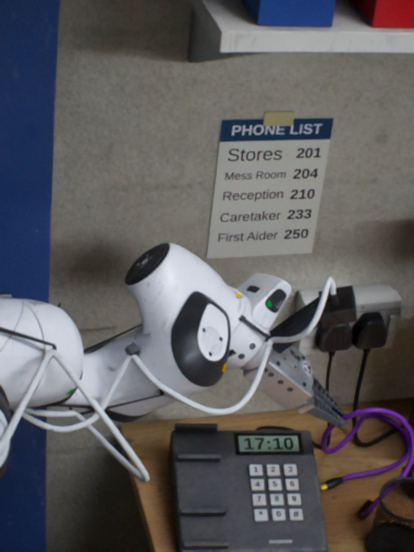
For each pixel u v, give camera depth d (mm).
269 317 1465
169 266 1379
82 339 1661
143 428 1758
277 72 1493
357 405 1758
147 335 1366
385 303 1689
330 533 1612
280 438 1674
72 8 1380
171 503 1634
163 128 1502
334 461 1735
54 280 1594
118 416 1415
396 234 1685
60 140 1477
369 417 1782
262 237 1630
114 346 1405
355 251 1685
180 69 1460
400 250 1704
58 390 1186
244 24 1118
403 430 1789
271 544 1557
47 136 1304
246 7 1150
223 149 1537
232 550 1545
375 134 1581
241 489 1611
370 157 1600
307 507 1602
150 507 1624
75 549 1902
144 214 1568
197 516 1574
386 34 1139
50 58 1251
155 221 1579
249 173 1567
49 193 1345
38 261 1394
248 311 1448
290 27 1123
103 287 1619
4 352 1118
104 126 1481
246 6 1150
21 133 1294
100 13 1392
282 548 1554
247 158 1553
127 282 1402
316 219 1634
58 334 1175
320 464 1728
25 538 1651
